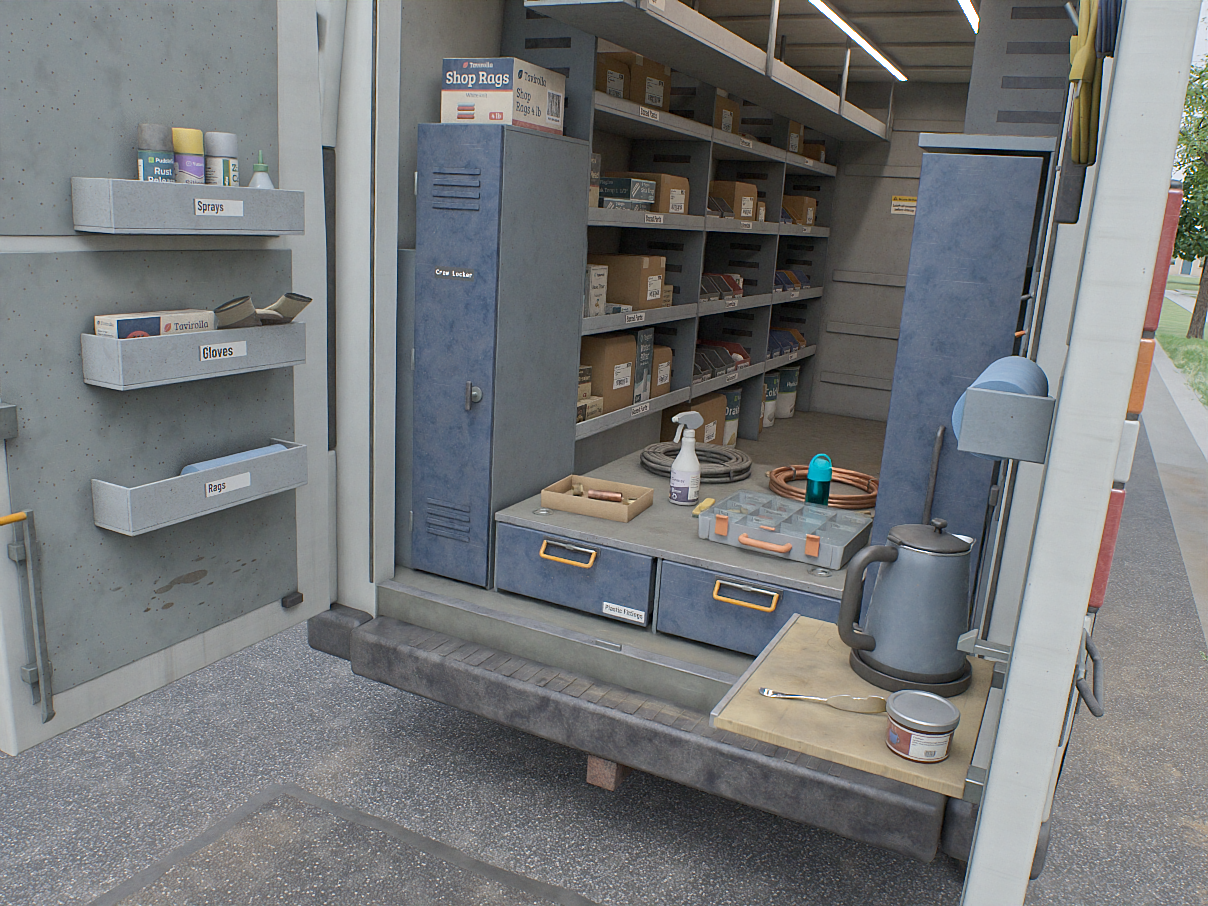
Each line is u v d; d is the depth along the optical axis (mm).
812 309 5630
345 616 2730
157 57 1908
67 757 2751
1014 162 1922
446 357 2637
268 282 2279
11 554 1801
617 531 2587
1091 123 1076
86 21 1760
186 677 3266
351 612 2752
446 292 2595
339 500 2725
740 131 4617
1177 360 15183
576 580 2587
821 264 5554
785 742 1249
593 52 2772
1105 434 884
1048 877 2504
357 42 2392
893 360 5525
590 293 3182
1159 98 811
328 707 3140
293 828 2517
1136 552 5306
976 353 2028
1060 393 936
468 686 2484
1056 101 2400
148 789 2634
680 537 2571
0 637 1825
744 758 2156
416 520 2800
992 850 1011
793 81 3510
